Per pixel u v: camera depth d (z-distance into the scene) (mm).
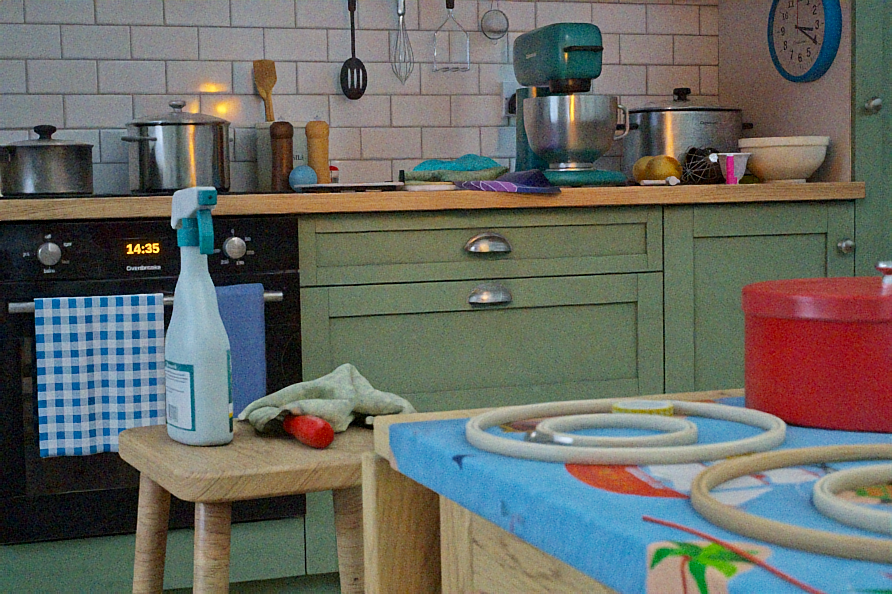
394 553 1064
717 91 3772
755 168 3259
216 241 2755
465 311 2972
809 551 627
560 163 3092
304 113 3413
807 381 942
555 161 3093
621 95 3684
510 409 993
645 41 3694
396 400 1585
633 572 663
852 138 3256
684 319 3133
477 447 897
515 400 3015
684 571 619
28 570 2710
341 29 3430
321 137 3161
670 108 3415
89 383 2632
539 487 776
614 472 812
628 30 3676
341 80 3374
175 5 3296
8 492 2660
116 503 2727
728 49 3722
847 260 3260
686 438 885
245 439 1551
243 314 2706
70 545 2732
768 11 3543
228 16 3338
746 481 780
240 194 2799
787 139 3191
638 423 955
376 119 3472
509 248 2970
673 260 3114
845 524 678
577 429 955
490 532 964
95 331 2635
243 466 1398
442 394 2960
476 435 896
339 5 3422
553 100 3030
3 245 2627
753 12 3606
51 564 2723
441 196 2887
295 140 3260
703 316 3157
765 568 602
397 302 2914
